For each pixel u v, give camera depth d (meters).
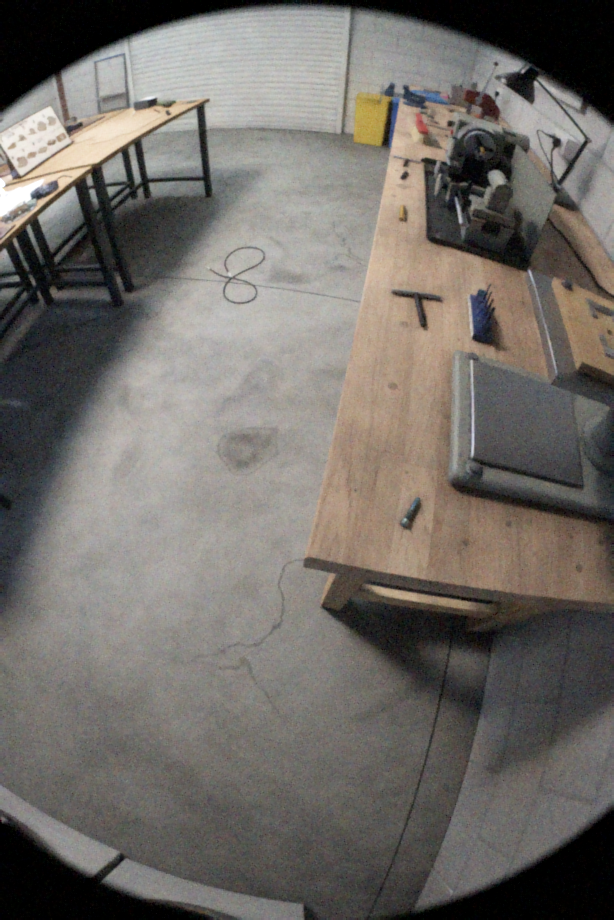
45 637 1.148
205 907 0.576
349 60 2.448
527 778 0.668
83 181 1.205
